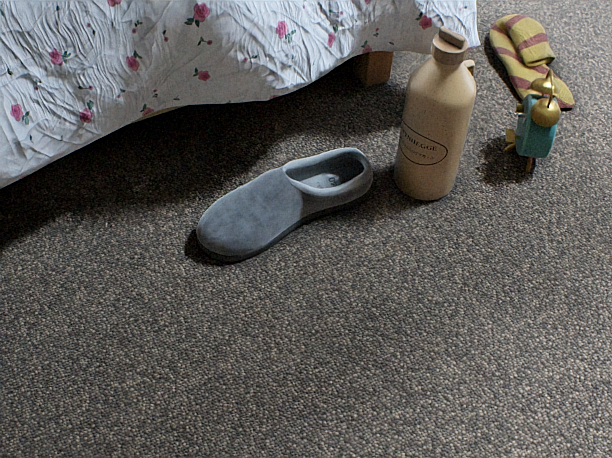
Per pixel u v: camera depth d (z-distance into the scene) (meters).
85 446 0.914
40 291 1.036
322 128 1.208
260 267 1.059
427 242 1.085
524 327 1.009
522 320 1.015
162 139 1.194
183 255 1.070
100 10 0.865
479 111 1.235
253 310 1.021
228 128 1.207
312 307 1.024
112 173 1.155
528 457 0.909
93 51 0.893
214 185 1.141
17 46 0.853
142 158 1.171
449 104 0.970
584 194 1.139
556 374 0.971
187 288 1.040
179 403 0.946
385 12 1.044
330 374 0.970
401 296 1.035
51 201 1.124
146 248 1.076
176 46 0.925
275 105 1.237
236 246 1.040
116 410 0.940
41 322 1.009
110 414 0.937
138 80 0.948
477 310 1.023
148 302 1.027
